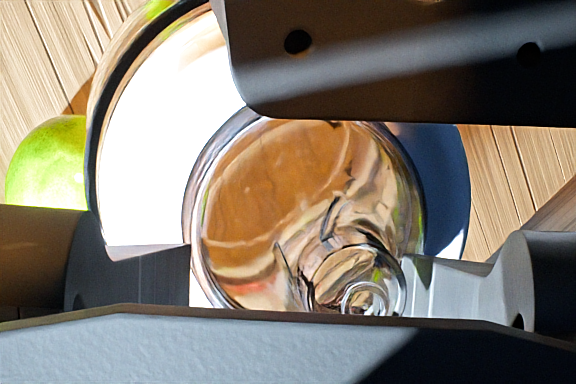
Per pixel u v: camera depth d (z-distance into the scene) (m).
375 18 0.122
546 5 0.125
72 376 0.094
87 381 0.094
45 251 0.134
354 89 0.125
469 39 0.125
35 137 0.442
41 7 0.469
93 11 0.482
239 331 0.093
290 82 0.123
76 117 0.447
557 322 0.133
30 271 0.133
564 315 0.133
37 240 0.135
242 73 0.122
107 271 0.152
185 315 0.093
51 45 0.474
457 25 0.124
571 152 0.654
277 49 0.121
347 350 0.093
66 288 0.134
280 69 0.122
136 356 0.093
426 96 0.127
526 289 0.137
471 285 0.161
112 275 0.154
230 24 0.119
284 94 0.123
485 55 0.126
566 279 0.134
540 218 1.655
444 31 0.124
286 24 0.120
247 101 0.123
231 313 0.094
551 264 0.135
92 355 0.093
